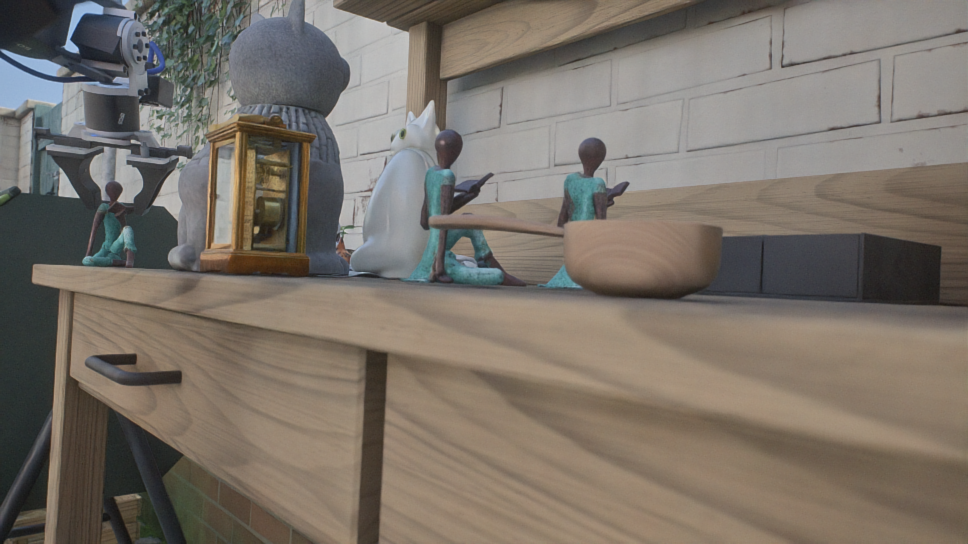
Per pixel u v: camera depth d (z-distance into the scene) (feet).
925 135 2.216
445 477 0.992
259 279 1.289
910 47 2.265
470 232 1.636
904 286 1.635
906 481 0.555
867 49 2.355
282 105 2.219
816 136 2.473
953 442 0.419
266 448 1.366
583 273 1.057
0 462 3.646
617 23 2.905
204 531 6.687
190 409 1.696
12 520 3.532
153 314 1.951
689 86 2.864
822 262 1.556
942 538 0.536
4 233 3.634
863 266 1.494
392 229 2.444
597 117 3.221
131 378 1.690
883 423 0.447
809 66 2.503
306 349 1.258
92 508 2.792
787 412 0.493
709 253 1.028
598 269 1.031
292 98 2.221
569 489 0.816
